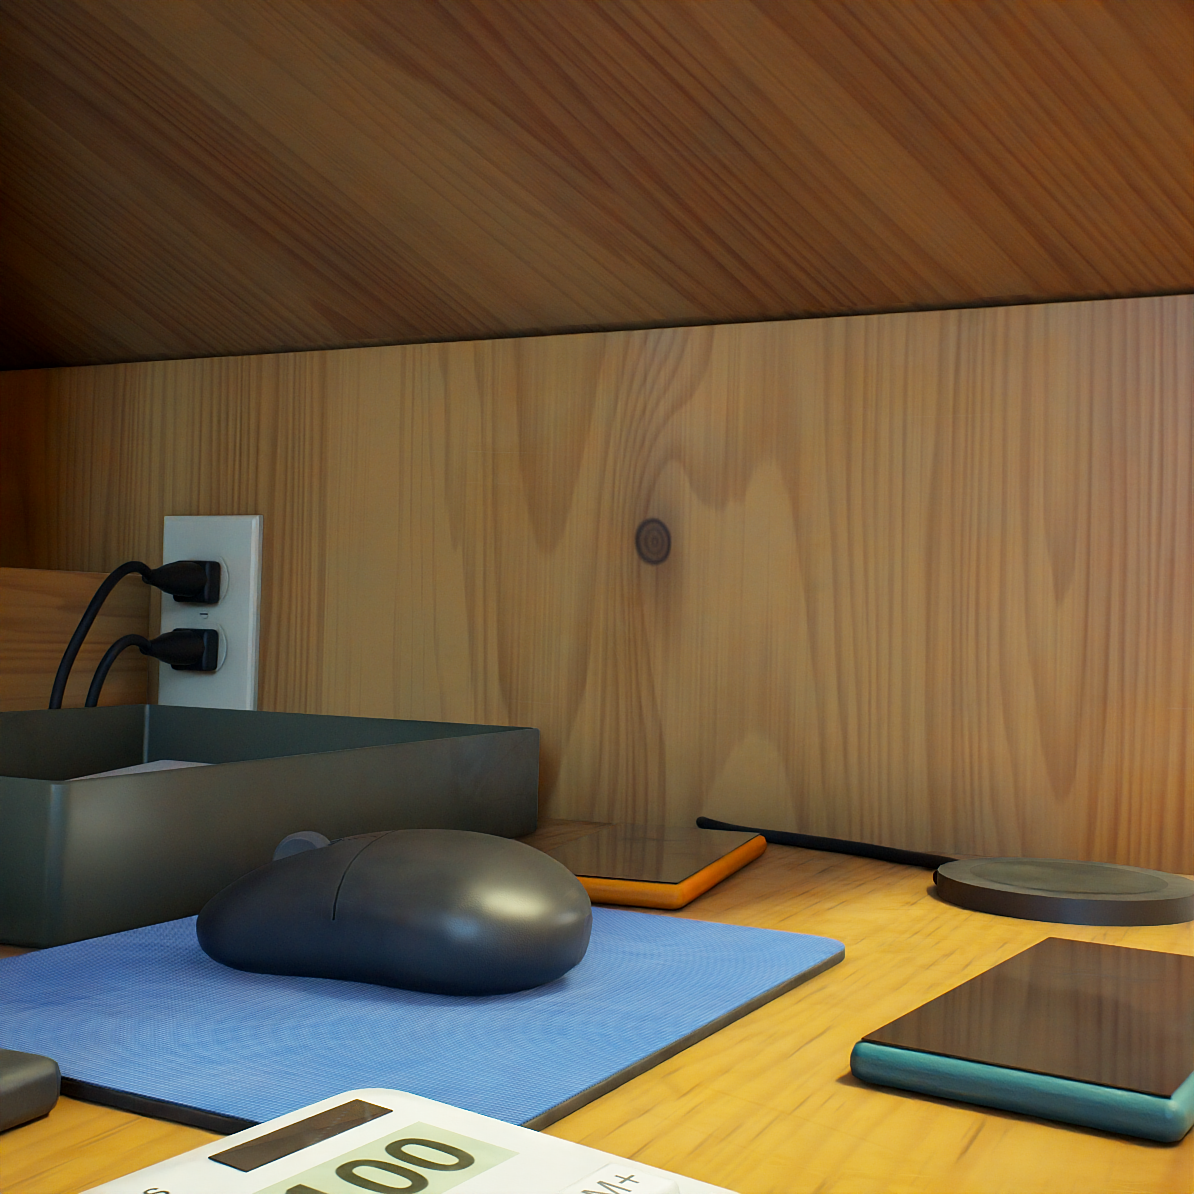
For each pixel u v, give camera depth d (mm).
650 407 762
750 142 662
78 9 711
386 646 826
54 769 762
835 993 418
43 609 821
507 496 796
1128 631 661
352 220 769
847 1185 274
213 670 862
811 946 460
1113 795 662
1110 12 569
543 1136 243
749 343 741
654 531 759
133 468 907
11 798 449
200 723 806
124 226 821
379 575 829
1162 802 653
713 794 742
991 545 688
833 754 716
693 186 690
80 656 846
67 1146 283
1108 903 525
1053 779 673
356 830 579
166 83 731
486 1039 348
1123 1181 279
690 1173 278
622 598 766
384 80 692
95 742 788
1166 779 653
